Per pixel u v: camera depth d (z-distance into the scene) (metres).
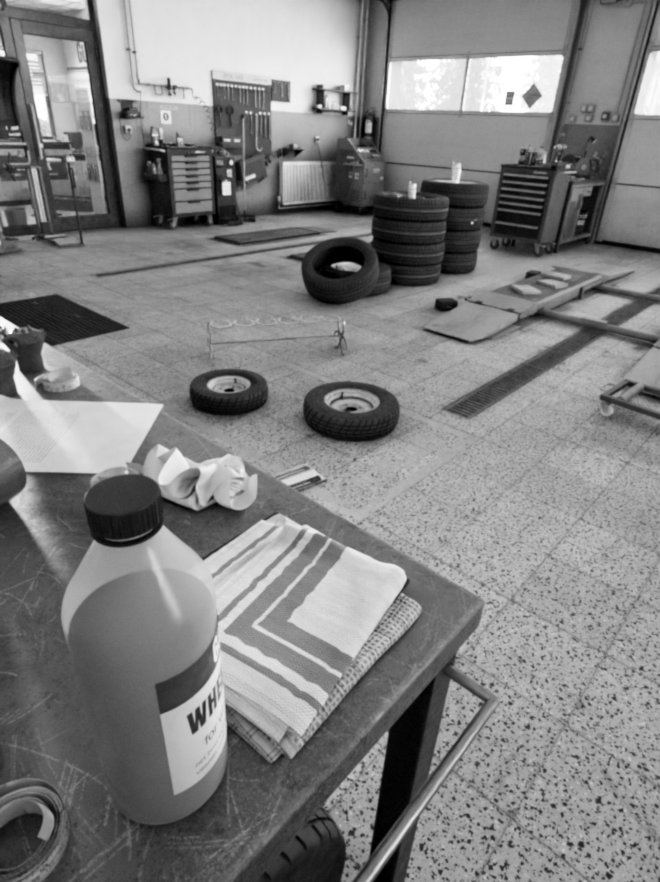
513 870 1.118
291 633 0.487
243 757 0.416
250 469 0.764
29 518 0.651
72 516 0.657
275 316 4.287
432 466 2.458
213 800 0.389
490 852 1.144
